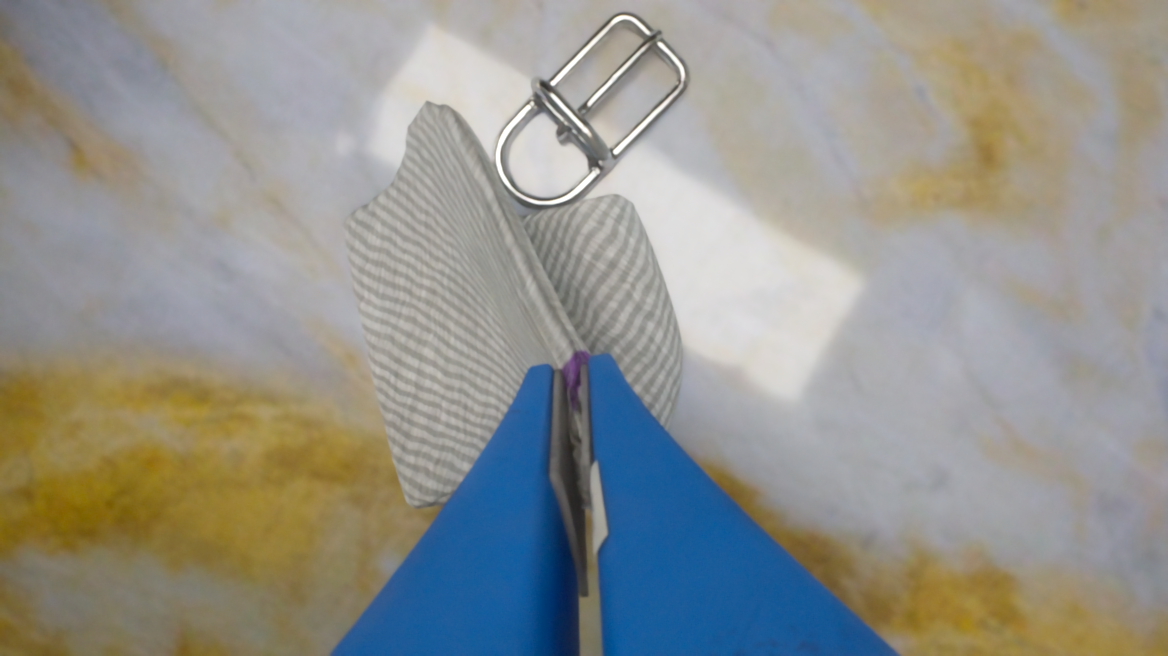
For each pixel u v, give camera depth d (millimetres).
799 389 273
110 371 285
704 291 273
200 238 282
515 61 274
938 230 268
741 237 272
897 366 271
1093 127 265
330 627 284
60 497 288
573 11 272
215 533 285
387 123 277
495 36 274
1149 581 269
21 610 290
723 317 273
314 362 281
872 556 273
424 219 229
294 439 282
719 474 275
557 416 105
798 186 270
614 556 79
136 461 286
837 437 272
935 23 266
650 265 250
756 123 270
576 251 247
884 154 268
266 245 281
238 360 282
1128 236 265
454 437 254
